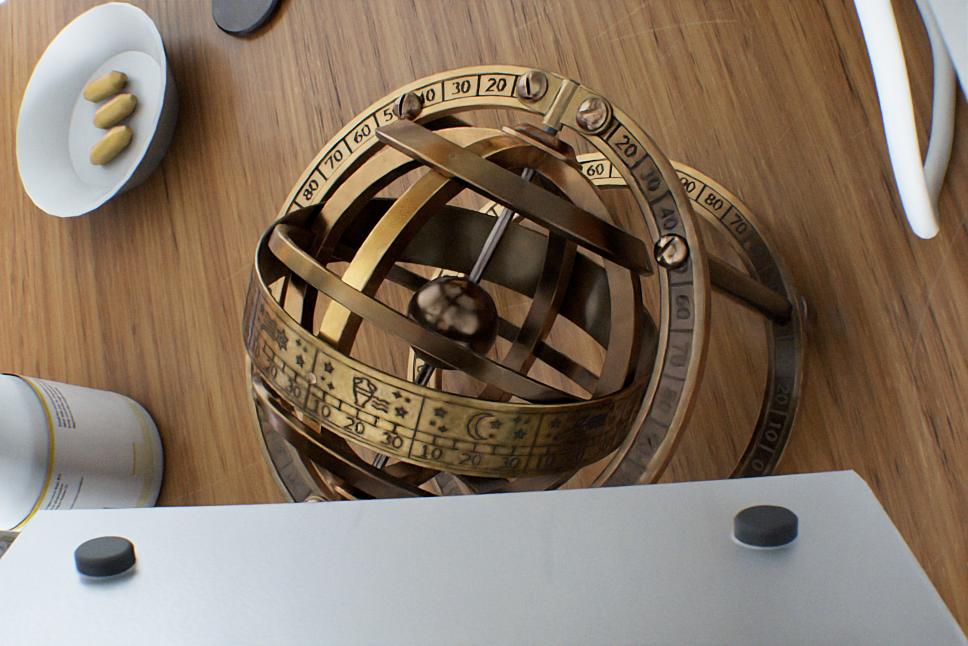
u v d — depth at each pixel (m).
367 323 0.421
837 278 0.344
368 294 0.260
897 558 0.114
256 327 0.277
